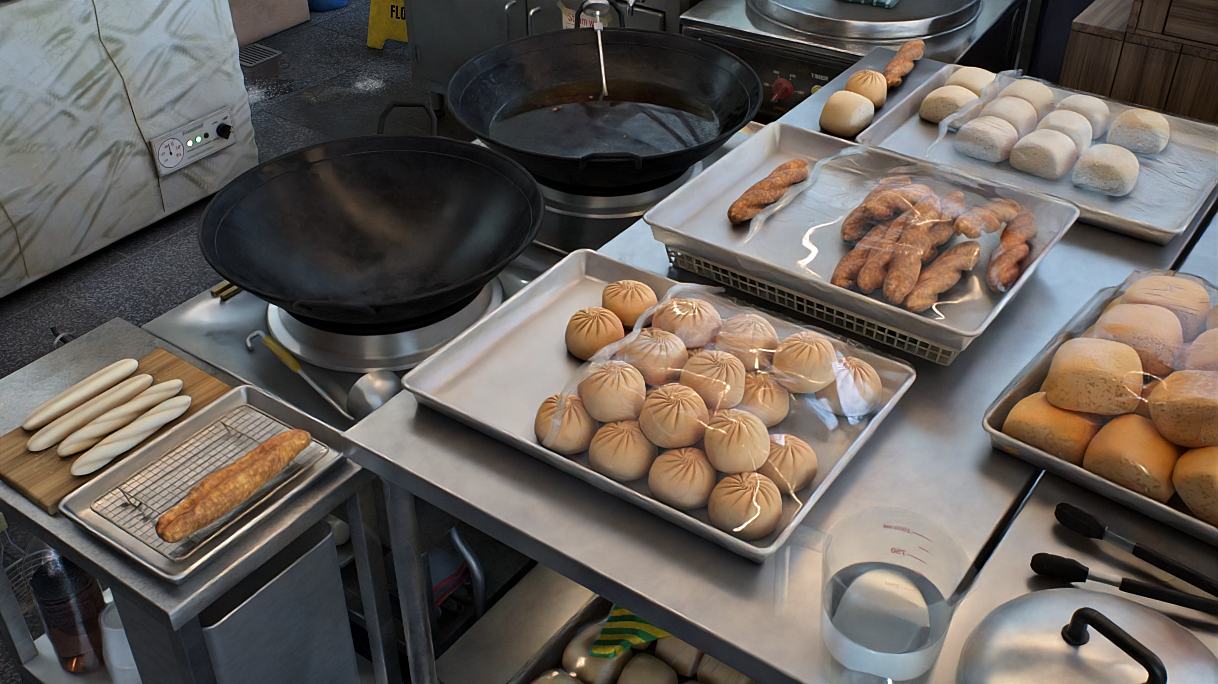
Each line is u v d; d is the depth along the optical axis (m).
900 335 1.734
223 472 1.572
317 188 2.186
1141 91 2.676
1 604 1.924
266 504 1.607
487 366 1.681
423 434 1.570
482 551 2.225
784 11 2.872
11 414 1.765
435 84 3.792
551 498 1.473
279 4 4.439
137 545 1.549
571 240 2.273
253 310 2.091
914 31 2.810
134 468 1.649
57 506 1.597
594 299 1.813
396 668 1.934
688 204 1.927
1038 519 1.442
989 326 1.759
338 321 1.873
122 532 1.568
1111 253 1.916
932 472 1.508
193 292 3.105
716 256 1.804
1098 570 1.377
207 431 1.726
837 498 1.471
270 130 3.844
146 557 1.532
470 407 1.609
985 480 1.496
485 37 3.547
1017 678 1.178
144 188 3.235
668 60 2.610
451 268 2.106
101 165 3.112
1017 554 1.397
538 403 1.615
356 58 4.297
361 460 1.568
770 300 1.809
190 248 3.276
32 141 2.937
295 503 1.613
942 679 1.255
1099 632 1.170
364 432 1.574
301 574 1.719
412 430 1.576
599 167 2.177
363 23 4.559
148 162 3.220
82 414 1.702
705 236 1.876
